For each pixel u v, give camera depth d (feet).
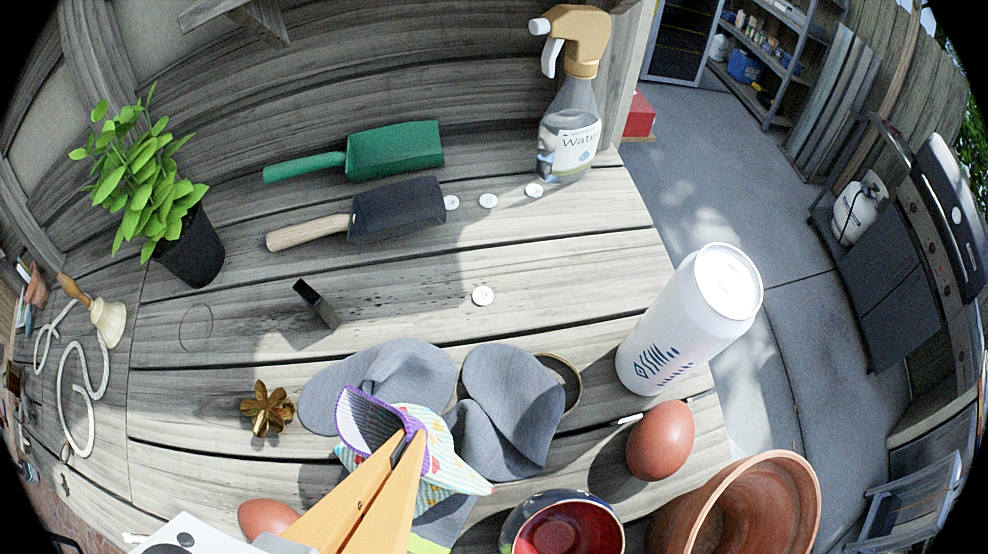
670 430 0.866
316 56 1.159
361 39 1.153
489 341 1.202
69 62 0.361
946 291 1.651
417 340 1.153
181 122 1.149
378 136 1.520
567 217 1.444
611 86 1.342
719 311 0.647
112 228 1.477
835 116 4.430
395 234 1.282
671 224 5.113
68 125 0.723
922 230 2.189
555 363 1.162
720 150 6.087
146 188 0.783
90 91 0.589
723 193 5.498
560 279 1.309
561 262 1.343
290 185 1.542
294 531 0.277
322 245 1.375
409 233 1.401
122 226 0.770
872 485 2.652
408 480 0.427
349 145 1.451
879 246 3.333
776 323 4.309
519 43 1.298
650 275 1.321
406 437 0.574
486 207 1.458
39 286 1.034
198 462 0.914
